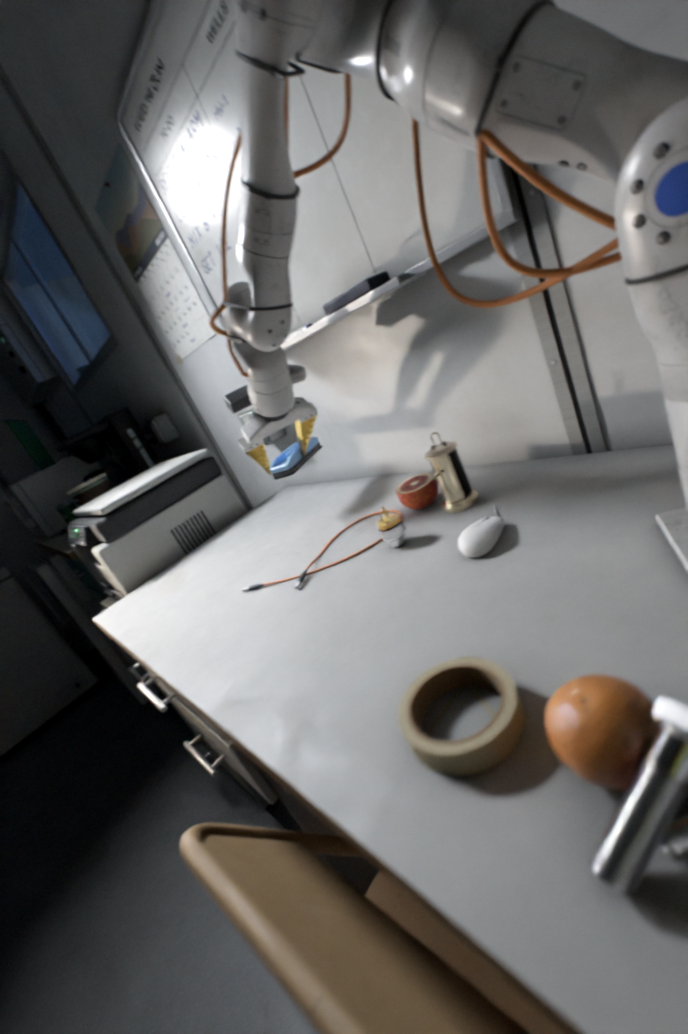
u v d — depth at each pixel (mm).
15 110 1284
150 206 1111
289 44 444
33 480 2007
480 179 395
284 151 513
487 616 491
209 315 1197
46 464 2140
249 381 751
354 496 1039
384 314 834
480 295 699
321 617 640
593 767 274
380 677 481
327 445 1164
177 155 942
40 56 1087
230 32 725
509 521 644
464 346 763
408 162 650
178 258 1149
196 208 989
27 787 2115
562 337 652
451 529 699
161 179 1013
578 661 390
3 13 1091
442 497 819
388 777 373
